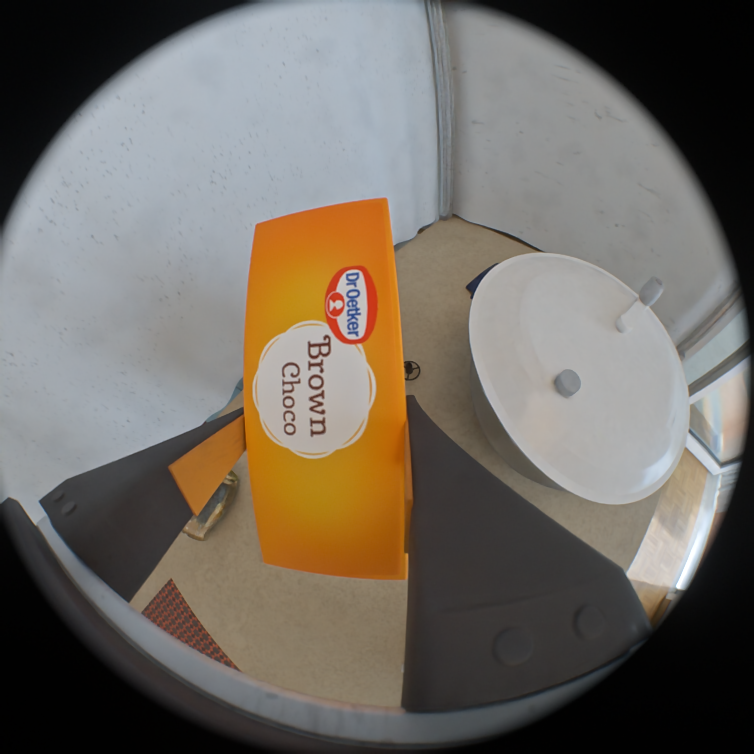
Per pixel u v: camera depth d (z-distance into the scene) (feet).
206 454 0.218
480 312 0.715
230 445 0.259
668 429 0.374
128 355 0.790
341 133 0.882
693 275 0.579
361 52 0.571
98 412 0.748
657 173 0.442
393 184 1.371
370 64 0.652
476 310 0.724
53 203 0.269
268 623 0.778
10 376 0.322
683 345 0.827
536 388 0.545
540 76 0.518
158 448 0.193
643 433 0.400
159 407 1.061
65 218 0.338
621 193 0.732
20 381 0.369
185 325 0.990
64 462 0.647
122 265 0.619
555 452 0.481
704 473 1.686
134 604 0.797
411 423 0.242
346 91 0.712
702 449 1.732
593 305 0.608
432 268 1.604
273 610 0.814
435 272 1.581
